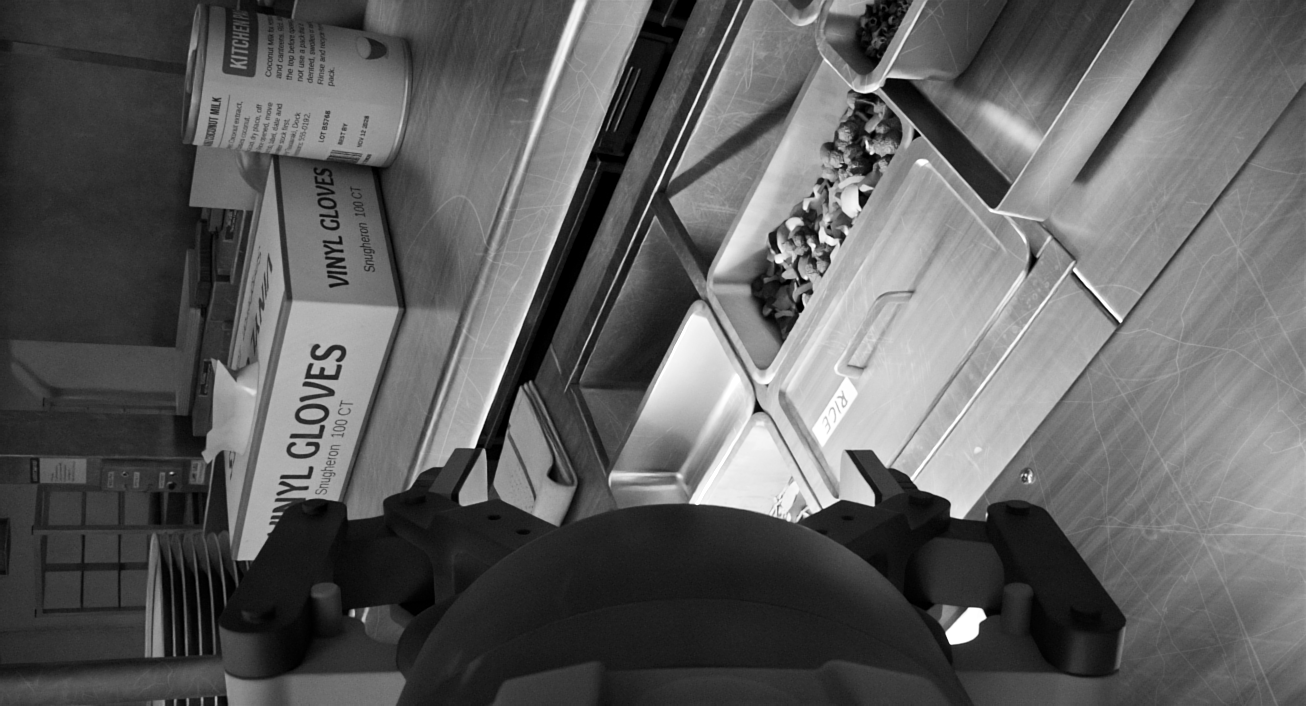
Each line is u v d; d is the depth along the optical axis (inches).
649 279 54.29
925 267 33.98
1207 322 12.47
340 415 22.59
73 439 123.43
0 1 110.88
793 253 42.67
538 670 3.52
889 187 35.29
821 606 4.01
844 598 4.21
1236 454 12.03
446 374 18.53
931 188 33.89
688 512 4.81
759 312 44.82
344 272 20.85
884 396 35.41
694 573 4.11
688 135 48.65
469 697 3.57
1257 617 11.64
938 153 30.14
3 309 138.53
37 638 186.24
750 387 42.16
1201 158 25.37
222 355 119.70
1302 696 11.08
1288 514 11.40
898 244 35.18
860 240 36.50
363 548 7.63
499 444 152.95
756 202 42.96
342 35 21.16
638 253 52.76
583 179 123.90
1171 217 26.10
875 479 8.71
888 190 35.33
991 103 31.09
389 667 5.89
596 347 56.48
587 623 3.77
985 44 31.38
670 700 2.61
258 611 5.77
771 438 42.61
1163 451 12.93
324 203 22.09
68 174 128.72
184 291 130.99
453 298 18.21
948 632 32.27
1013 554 6.93
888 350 35.36
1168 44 26.28
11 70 116.75
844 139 39.66
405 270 21.06
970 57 31.17
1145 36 25.31
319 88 20.55
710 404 50.78
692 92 47.67
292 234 21.00
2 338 141.65
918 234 34.34
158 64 123.28
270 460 22.95
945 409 32.83
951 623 34.86
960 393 32.30
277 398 21.55
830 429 37.82
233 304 117.41
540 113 15.42
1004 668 5.94
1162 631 12.75
